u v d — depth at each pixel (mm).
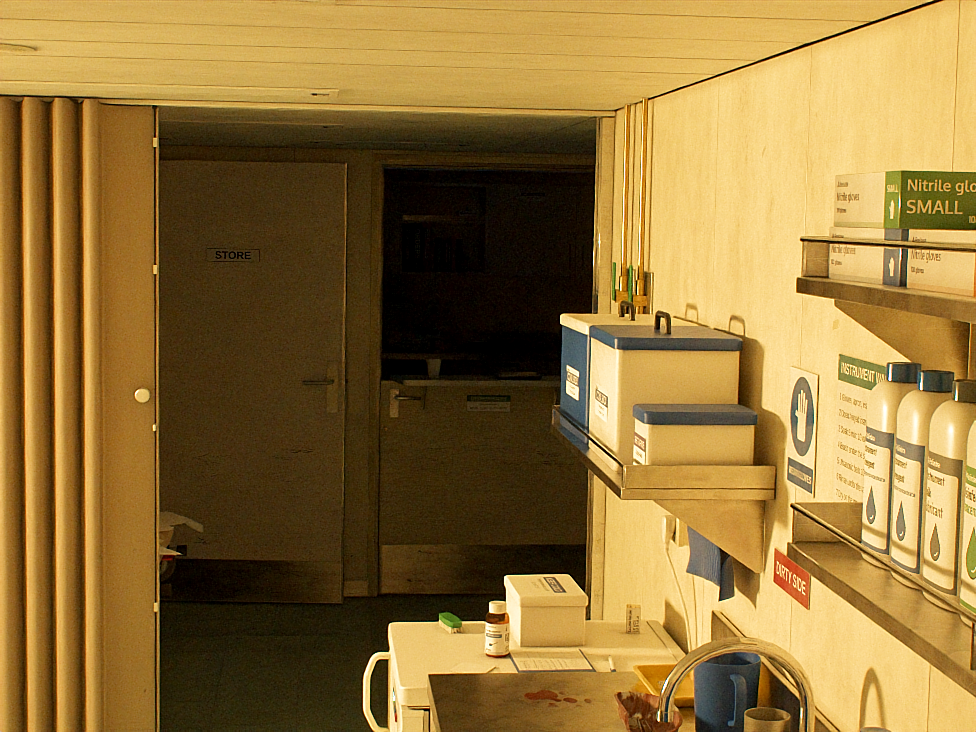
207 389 7192
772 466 2776
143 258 4250
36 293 4159
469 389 7420
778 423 2772
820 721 2472
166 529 4773
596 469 2999
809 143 2608
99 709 4280
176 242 7131
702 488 2767
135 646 4346
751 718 2544
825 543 2015
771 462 2812
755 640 2331
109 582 4295
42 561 4236
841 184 1933
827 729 2436
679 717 2728
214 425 7208
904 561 1783
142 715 4365
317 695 5922
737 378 2925
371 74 3322
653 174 3832
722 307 3164
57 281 4162
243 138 6414
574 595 3431
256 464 7224
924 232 1662
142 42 2764
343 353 7176
